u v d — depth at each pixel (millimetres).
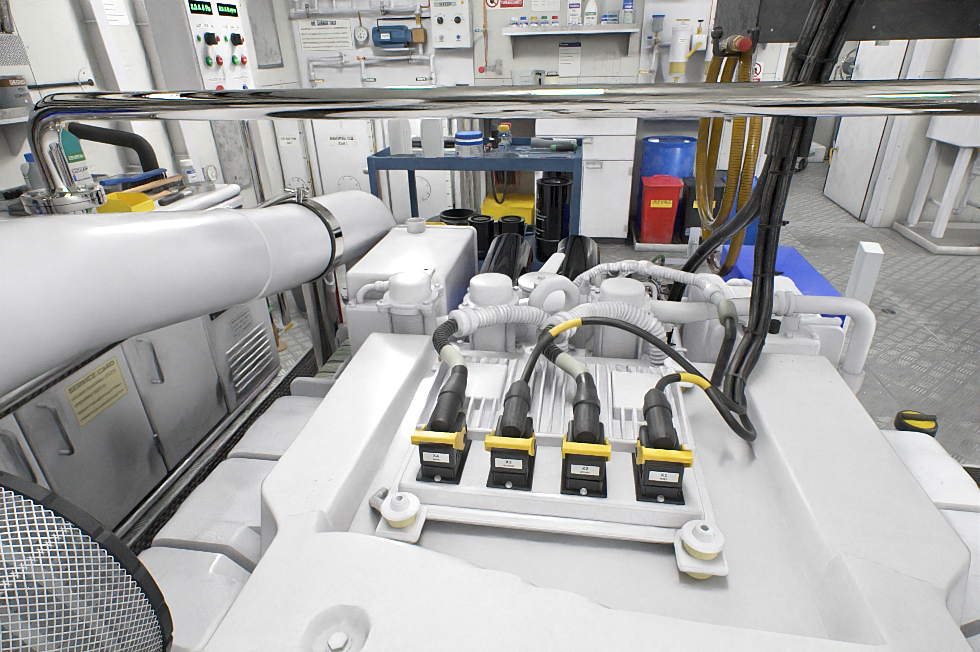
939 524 603
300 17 4055
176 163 3023
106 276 723
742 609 564
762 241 868
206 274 906
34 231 675
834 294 1793
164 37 1922
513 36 3900
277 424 1068
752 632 475
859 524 605
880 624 480
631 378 817
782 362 941
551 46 3904
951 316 2776
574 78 3972
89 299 696
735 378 847
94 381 1486
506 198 4220
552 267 1351
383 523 640
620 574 605
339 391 880
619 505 626
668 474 608
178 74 1972
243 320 2138
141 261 782
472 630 476
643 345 1166
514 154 2006
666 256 3649
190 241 885
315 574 540
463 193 4041
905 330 2653
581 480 633
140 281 776
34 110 858
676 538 612
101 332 736
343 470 703
